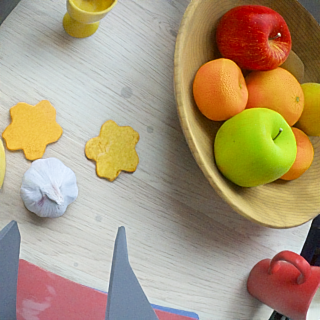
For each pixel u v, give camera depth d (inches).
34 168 8.82
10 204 9.49
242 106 10.97
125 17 11.50
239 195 11.06
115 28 11.31
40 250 9.87
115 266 4.42
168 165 12.16
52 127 10.03
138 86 11.69
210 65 10.71
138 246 11.51
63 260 10.22
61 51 10.38
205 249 12.83
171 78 12.33
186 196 12.48
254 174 10.00
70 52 10.53
